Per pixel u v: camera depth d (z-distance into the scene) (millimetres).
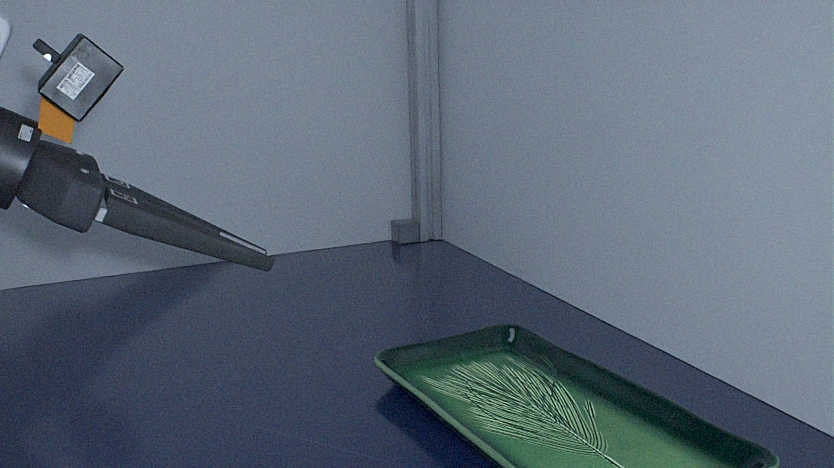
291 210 1321
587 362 789
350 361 879
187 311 1056
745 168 741
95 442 710
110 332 985
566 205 1026
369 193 1369
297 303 1078
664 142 840
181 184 1243
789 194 697
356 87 1321
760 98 715
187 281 1191
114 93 1177
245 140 1268
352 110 1327
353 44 1304
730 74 744
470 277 1174
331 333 964
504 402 747
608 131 927
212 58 1222
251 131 1269
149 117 1204
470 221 1287
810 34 657
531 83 1069
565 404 740
